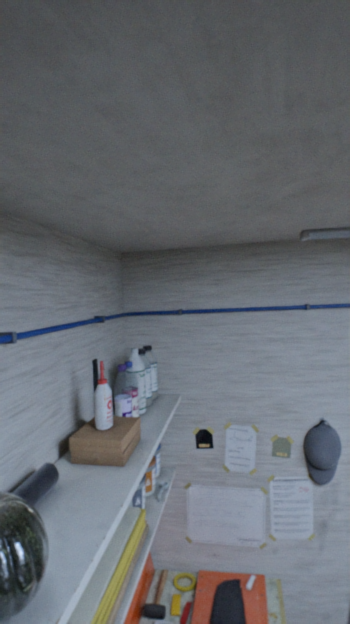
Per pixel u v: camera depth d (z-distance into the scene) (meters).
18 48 0.300
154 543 1.823
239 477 1.717
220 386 1.722
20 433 0.911
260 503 1.699
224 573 1.694
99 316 1.424
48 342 1.071
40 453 1.001
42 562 0.505
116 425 1.135
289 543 1.675
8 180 0.648
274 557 1.692
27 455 0.937
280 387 1.663
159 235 1.341
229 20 0.282
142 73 0.355
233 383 1.708
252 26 0.289
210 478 1.748
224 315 1.706
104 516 0.781
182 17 0.278
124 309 1.813
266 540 1.699
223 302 1.705
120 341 1.747
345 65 0.341
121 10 0.266
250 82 0.377
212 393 1.732
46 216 0.950
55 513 0.795
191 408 1.756
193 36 0.302
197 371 1.744
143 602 1.557
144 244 1.552
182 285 1.745
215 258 1.706
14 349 0.902
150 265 1.775
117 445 1.013
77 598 0.565
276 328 1.657
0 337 0.794
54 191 0.736
